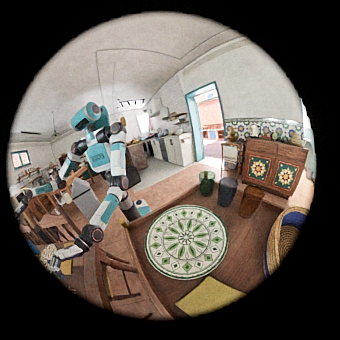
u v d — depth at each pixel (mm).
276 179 557
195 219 238
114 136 466
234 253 97
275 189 571
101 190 2227
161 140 3088
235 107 1057
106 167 554
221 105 1276
